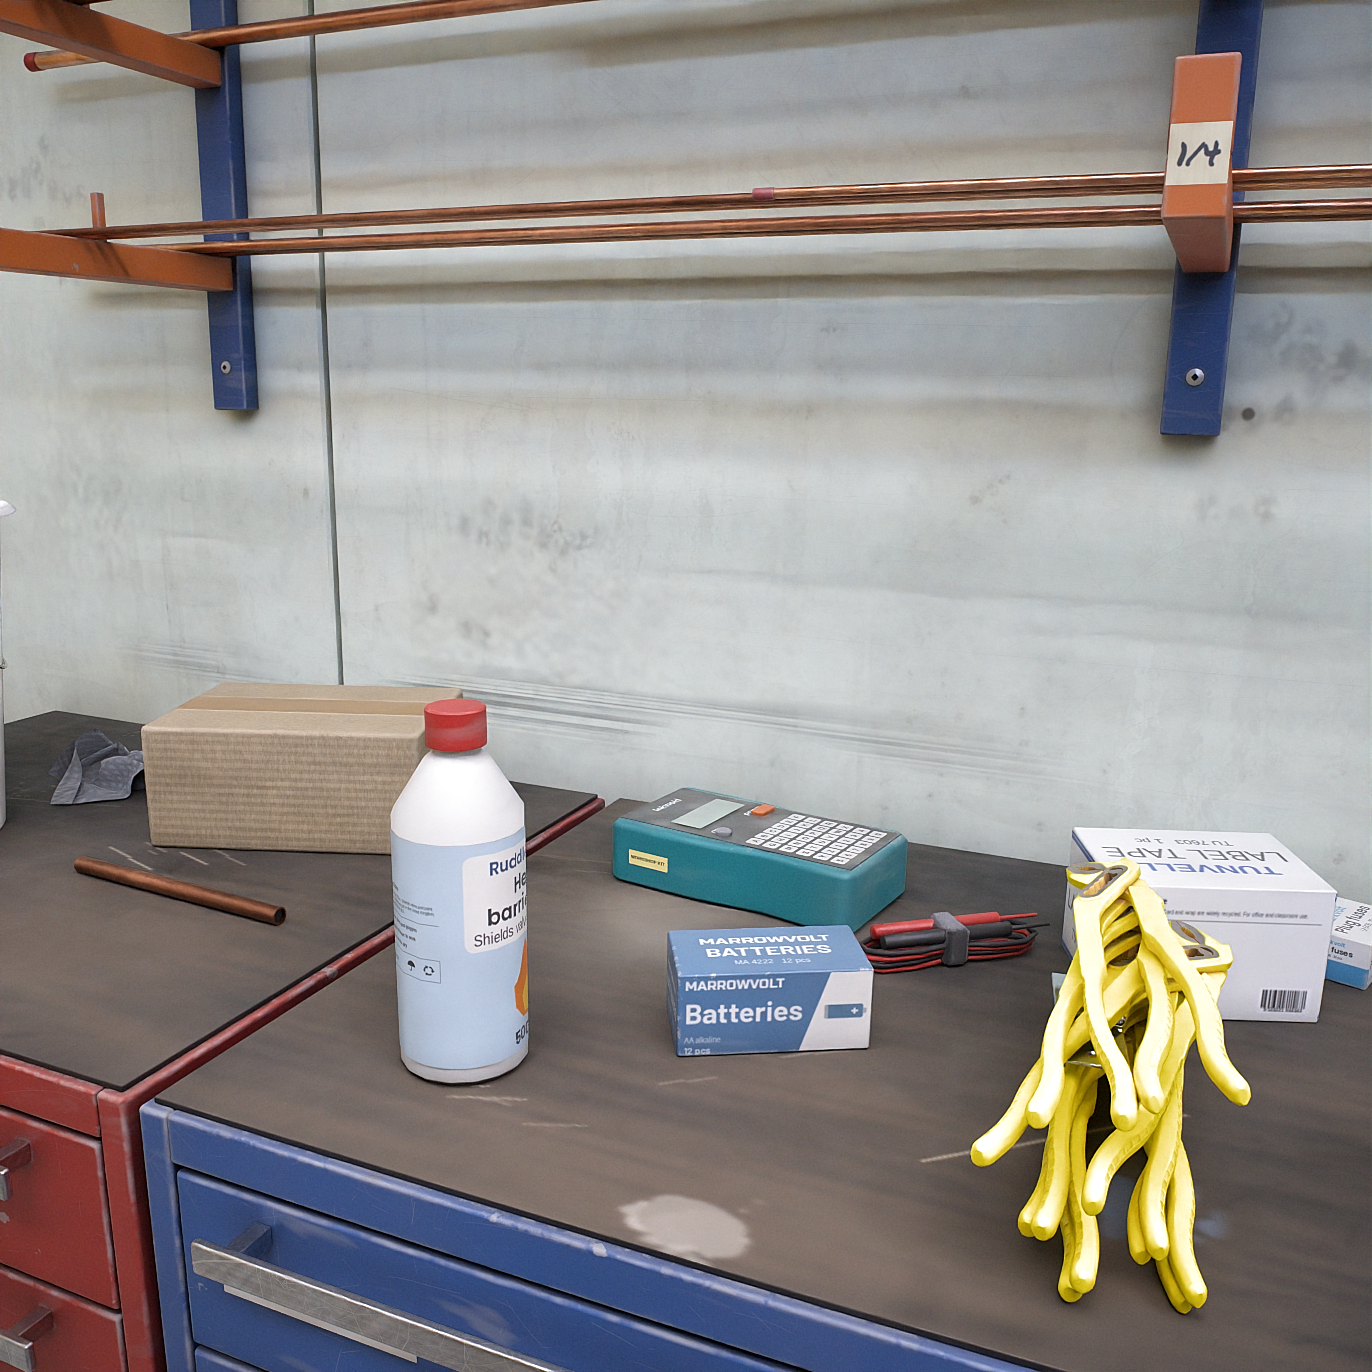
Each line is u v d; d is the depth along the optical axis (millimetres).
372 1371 618
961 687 1004
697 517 1063
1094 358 914
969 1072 686
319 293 1169
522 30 1034
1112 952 657
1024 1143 621
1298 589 892
